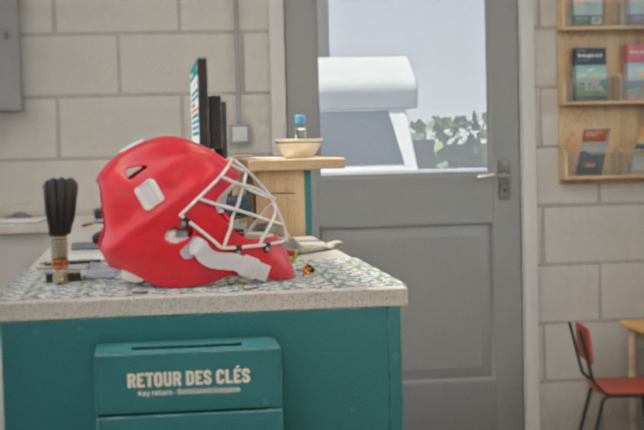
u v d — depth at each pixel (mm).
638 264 5155
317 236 4989
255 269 2272
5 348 2105
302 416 2171
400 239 5034
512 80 5054
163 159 2265
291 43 4939
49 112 4839
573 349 5138
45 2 4817
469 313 5083
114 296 2154
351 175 5007
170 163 2258
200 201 2239
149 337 2133
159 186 2236
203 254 2226
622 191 5131
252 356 2025
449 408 5089
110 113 4867
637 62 5048
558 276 5116
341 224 4998
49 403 2118
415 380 5077
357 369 2179
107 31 4850
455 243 5062
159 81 4883
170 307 2135
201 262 2228
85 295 2172
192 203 2228
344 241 5007
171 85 4890
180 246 2225
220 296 2144
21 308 2105
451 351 5082
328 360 2172
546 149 5084
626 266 5149
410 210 5030
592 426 5165
